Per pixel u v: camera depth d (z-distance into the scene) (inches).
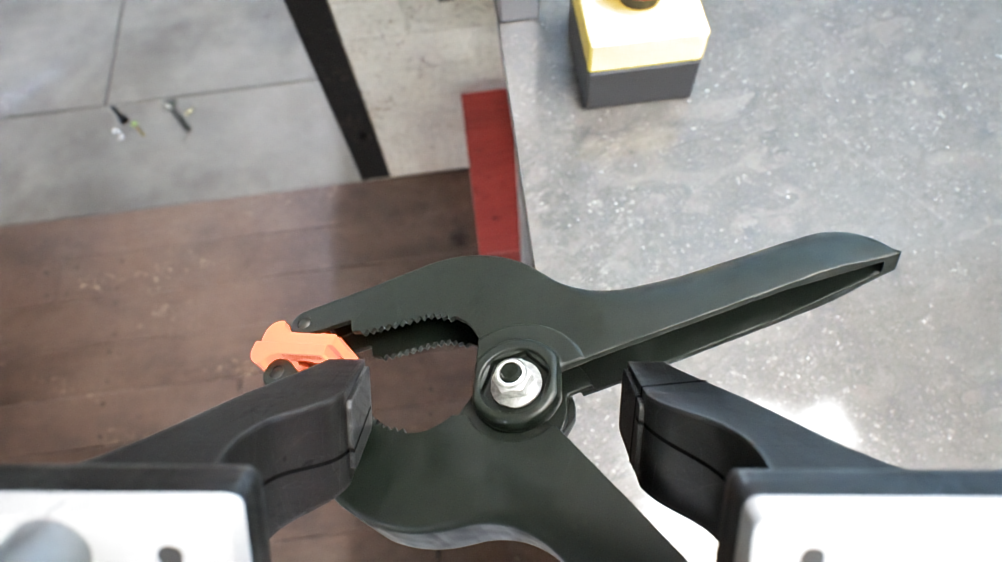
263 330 48.54
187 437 4.18
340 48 40.57
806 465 3.94
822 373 13.01
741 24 16.99
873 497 2.96
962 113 15.51
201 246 51.83
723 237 14.39
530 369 5.77
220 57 60.25
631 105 16.03
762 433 4.37
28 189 54.88
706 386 5.21
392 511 5.38
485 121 42.39
